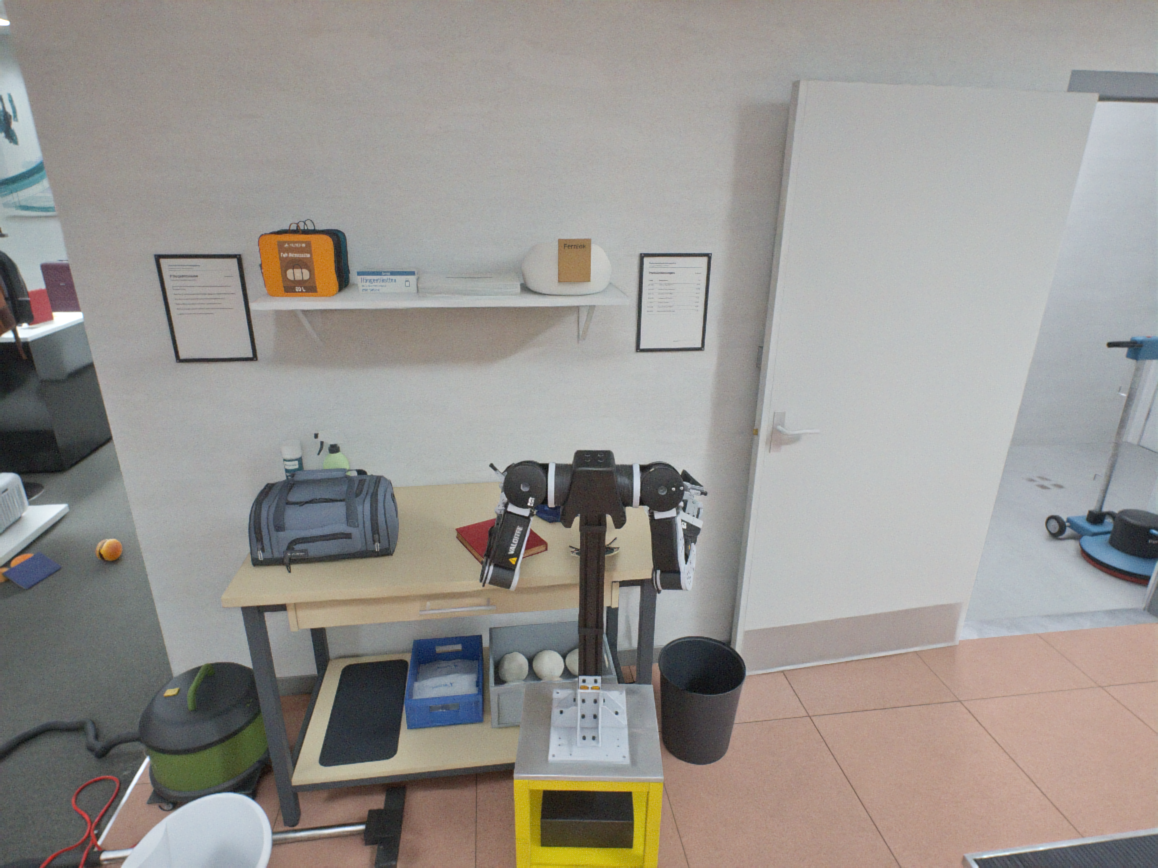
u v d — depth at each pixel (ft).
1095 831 6.602
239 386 6.838
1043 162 6.922
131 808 6.711
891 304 7.129
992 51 6.714
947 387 7.654
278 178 6.222
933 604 8.815
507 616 8.269
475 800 6.844
